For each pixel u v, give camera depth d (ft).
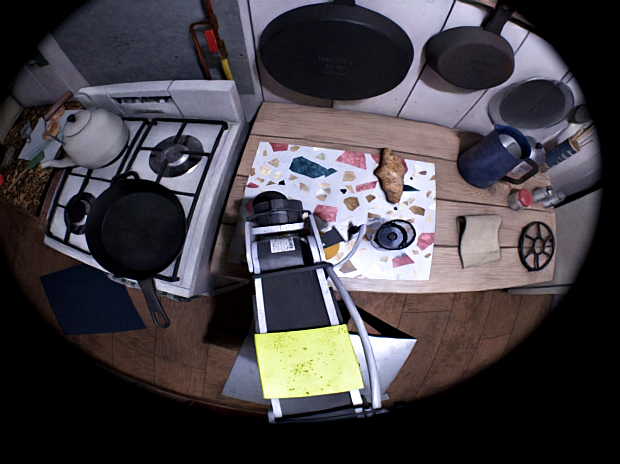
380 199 1.950
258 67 1.954
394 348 1.438
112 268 1.475
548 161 1.848
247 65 1.894
